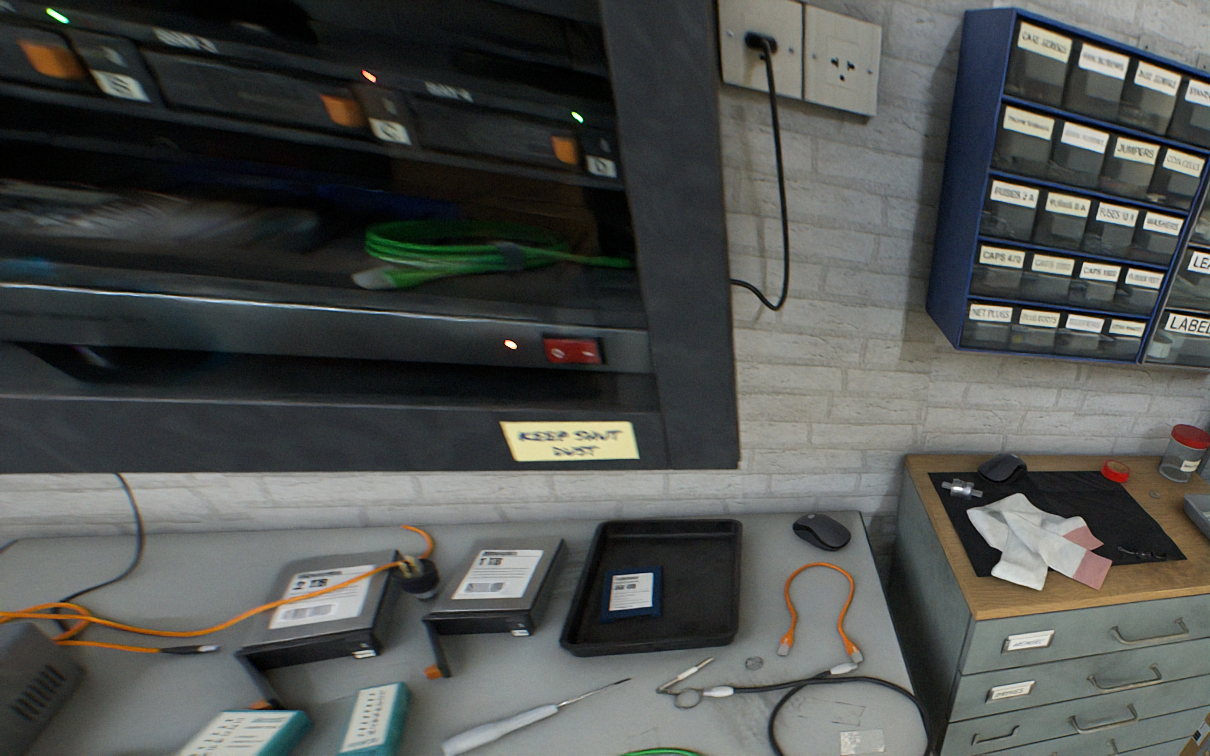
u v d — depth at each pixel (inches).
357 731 22.56
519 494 34.00
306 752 22.58
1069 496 40.78
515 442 15.85
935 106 29.04
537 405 15.68
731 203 28.69
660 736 26.01
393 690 24.09
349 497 31.10
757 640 31.30
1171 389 45.97
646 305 14.91
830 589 35.46
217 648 24.81
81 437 12.81
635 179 13.25
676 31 12.00
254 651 24.08
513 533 33.69
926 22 26.90
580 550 33.74
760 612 32.88
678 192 13.66
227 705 23.32
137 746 21.58
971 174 27.47
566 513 35.67
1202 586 35.67
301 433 14.11
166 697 23.08
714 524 36.51
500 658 27.37
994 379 39.97
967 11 26.76
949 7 26.84
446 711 24.92
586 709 26.29
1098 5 28.71
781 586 34.80
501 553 30.94
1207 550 39.04
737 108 26.54
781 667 30.25
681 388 16.44
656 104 12.59
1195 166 28.99
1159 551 37.58
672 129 12.93
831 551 38.23
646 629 30.18
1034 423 43.49
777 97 26.77
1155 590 34.32
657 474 36.08
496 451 15.84
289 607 26.01
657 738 25.91
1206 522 39.81
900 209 31.41
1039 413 43.07
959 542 34.03
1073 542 35.69
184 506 28.87
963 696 34.27
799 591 34.79
